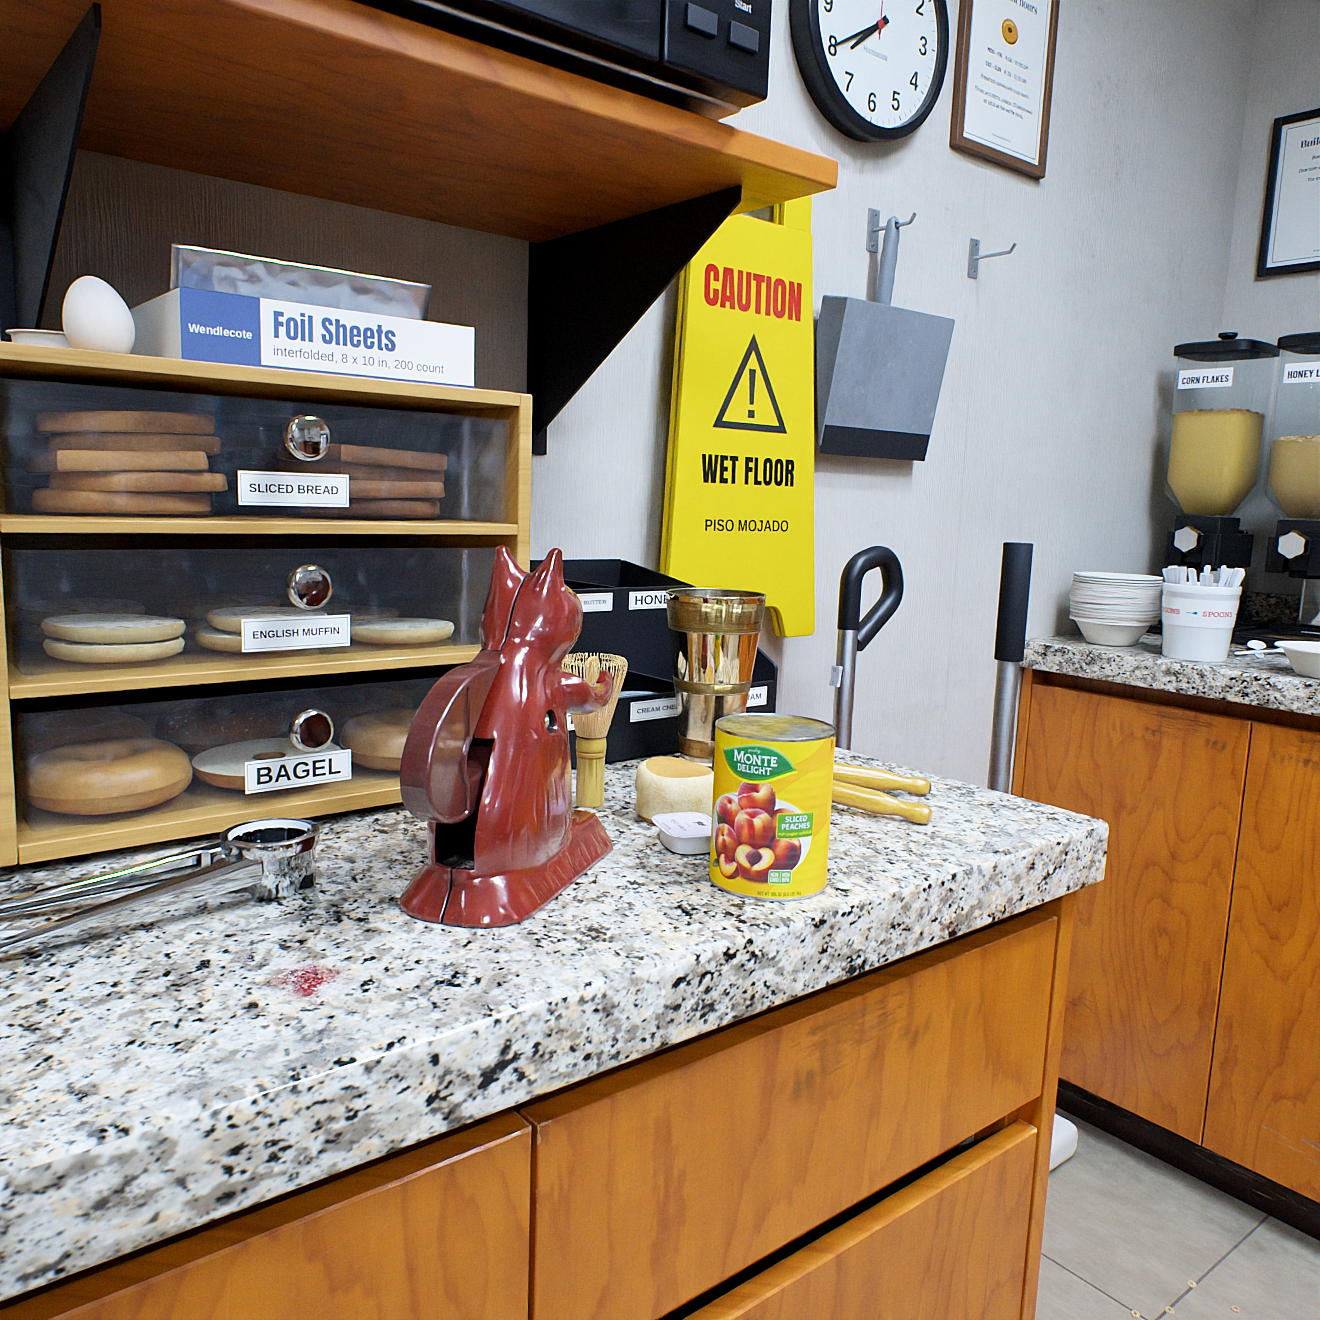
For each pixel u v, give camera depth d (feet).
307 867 2.080
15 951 1.756
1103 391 6.707
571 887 2.179
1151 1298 5.194
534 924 1.987
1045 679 6.597
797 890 2.147
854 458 5.348
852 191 5.083
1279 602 7.321
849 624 4.454
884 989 2.373
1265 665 5.740
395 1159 1.702
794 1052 2.207
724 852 2.176
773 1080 2.177
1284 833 5.436
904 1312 2.607
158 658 2.343
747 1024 2.179
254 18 2.165
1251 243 7.376
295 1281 1.562
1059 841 2.627
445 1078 1.591
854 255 5.150
